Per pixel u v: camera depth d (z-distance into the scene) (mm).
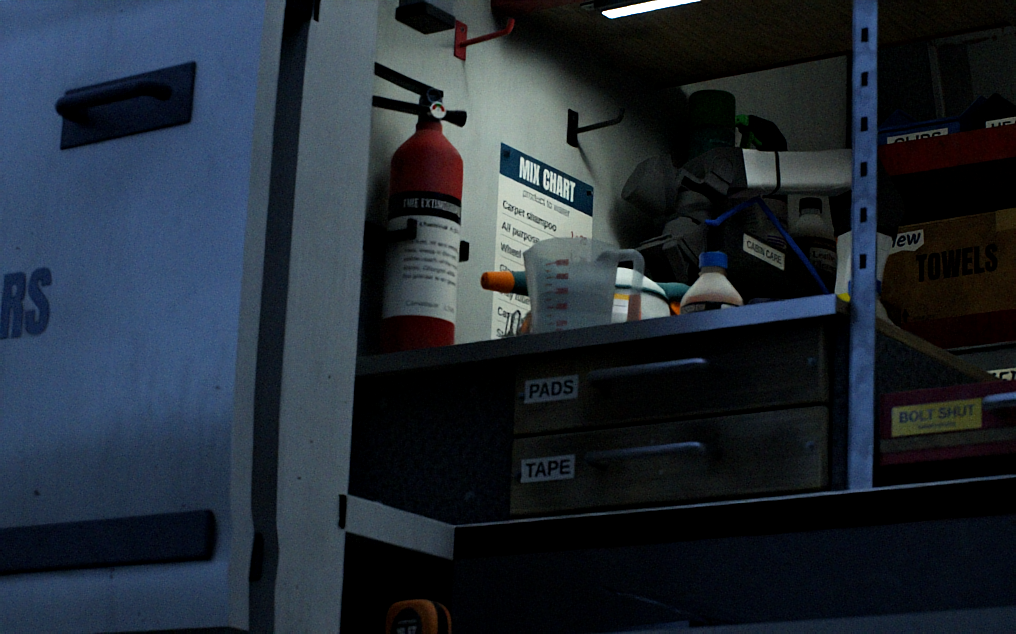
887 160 4186
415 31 3340
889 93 4375
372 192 3233
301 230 2828
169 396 2701
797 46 3598
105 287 2791
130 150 2818
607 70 3687
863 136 2838
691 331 2879
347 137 2908
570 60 3616
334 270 2865
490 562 2944
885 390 2852
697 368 2835
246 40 2759
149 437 2707
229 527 2631
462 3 3428
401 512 2911
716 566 2776
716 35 3574
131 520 2696
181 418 2686
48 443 2789
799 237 3947
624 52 3652
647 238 3721
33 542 2770
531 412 2994
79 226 2835
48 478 2780
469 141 3406
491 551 2946
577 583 2871
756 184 3663
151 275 2756
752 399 2831
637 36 3592
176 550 2651
